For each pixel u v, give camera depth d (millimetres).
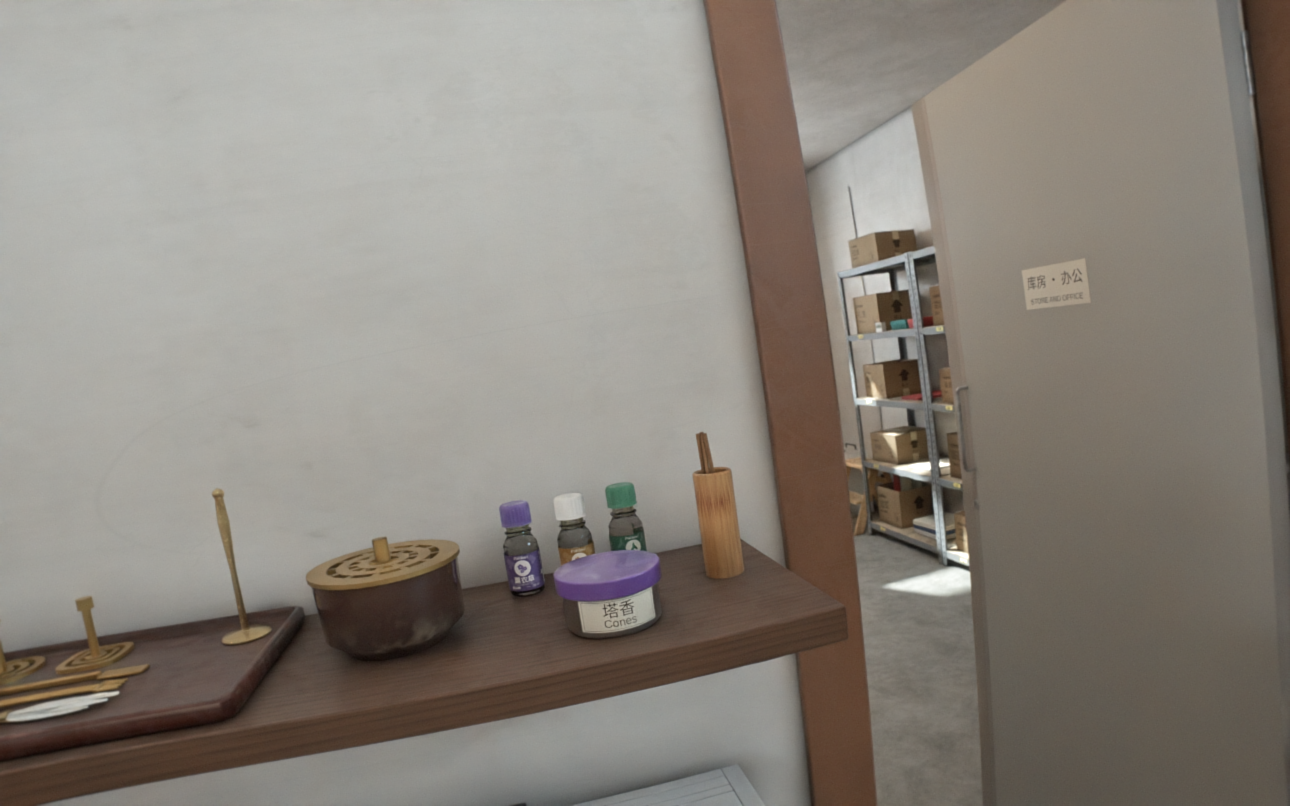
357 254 545
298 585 542
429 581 431
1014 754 1775
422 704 369
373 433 551
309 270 538
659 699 602
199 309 522
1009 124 1474
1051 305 1448
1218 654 1131
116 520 513
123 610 515
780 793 628
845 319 4951
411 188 552
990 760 1895
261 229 530
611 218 583
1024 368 1571
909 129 4542
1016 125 1453
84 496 508
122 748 339
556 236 575
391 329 552
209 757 347
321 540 545
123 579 515
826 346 611
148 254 513
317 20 532
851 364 4969
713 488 498
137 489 516
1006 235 1557
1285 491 1014
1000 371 1663
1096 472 1383
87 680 425
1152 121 1114
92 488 509
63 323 502
